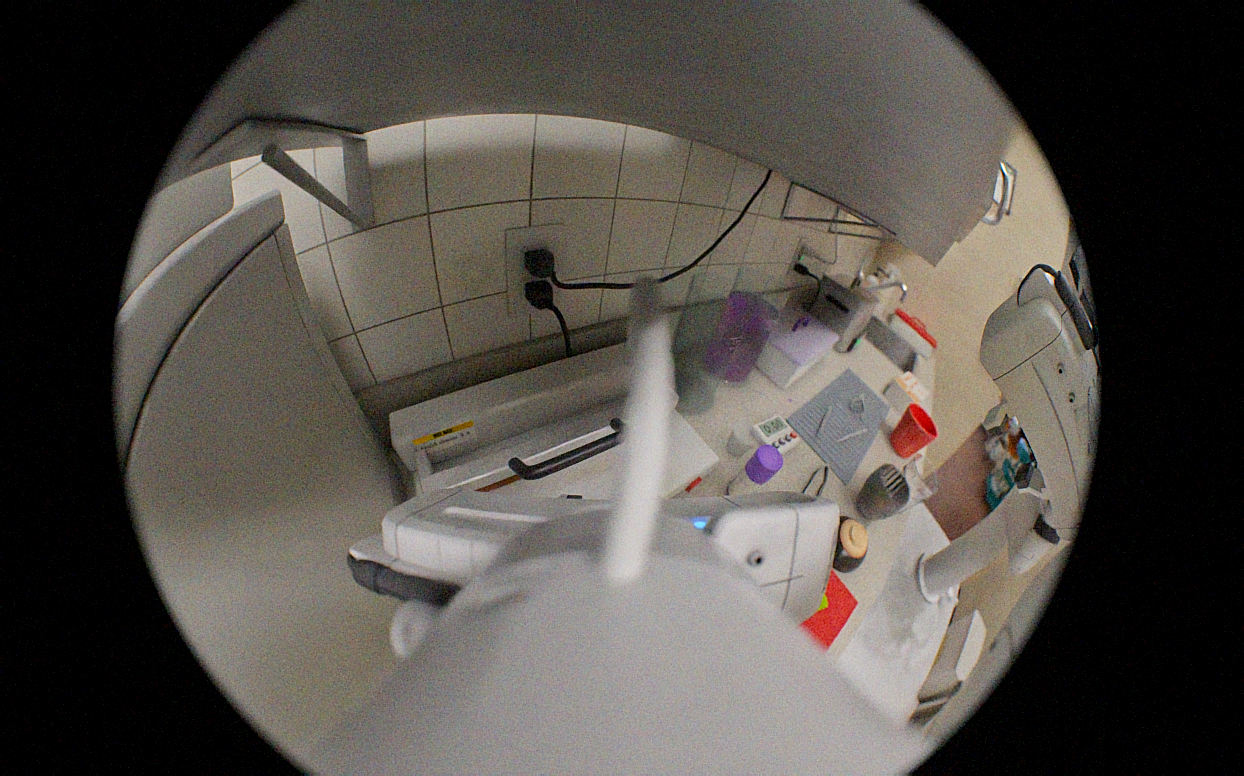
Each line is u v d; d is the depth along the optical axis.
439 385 0.355
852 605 0.250
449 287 0.298
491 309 0.347
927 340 0.876
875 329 1.105
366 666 0.070
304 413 0.129
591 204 0.321
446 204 0.237
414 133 0.171
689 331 0.581
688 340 0.600
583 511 0.067
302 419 0.124
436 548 0.083
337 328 0.242
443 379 0.353
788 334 0.575
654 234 0.398
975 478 1.466
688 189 0.369
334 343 0.248
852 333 0.672
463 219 0.257
